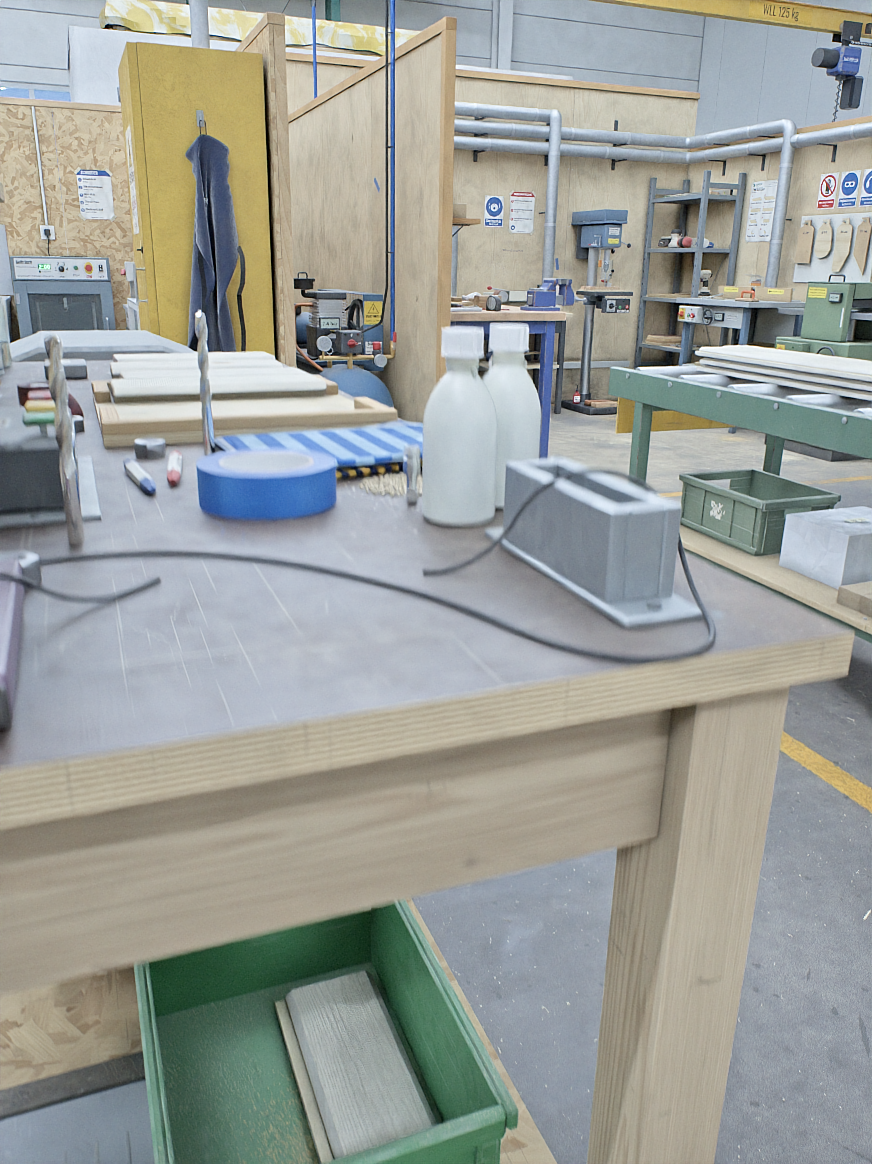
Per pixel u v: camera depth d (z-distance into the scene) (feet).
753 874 1.959
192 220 12.419
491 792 1.722
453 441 2.344
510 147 22.135
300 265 20.744
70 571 2.027
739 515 8.979
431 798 1.675
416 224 13.811
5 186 18.952
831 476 17.011
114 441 3.375
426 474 2.424
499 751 1.698
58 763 1.262
